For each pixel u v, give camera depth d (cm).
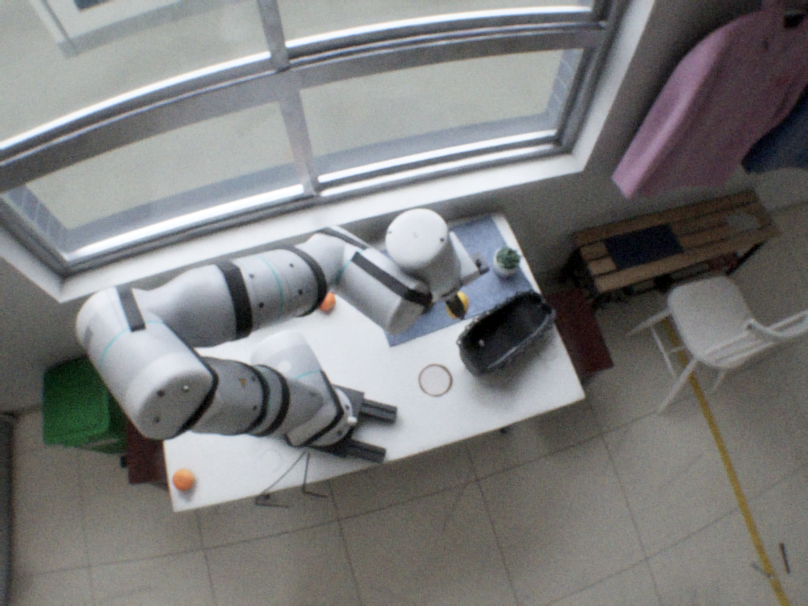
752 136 123.0
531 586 164.3
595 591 161.7
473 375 128.6
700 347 161.5
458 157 146.0
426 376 128.6
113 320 45.9
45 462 183.3
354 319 136.4
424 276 72.6
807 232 242.0
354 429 122.2
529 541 172.6
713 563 162.6
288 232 137.9
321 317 136.7
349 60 99.1
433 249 68.3
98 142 94.8
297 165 126.0
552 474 184.7
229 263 57.5
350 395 121.7
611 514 175.9
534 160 150.6
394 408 120.7
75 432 146.3
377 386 127.5
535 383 127.4
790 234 240.9
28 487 177.3
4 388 163.8
